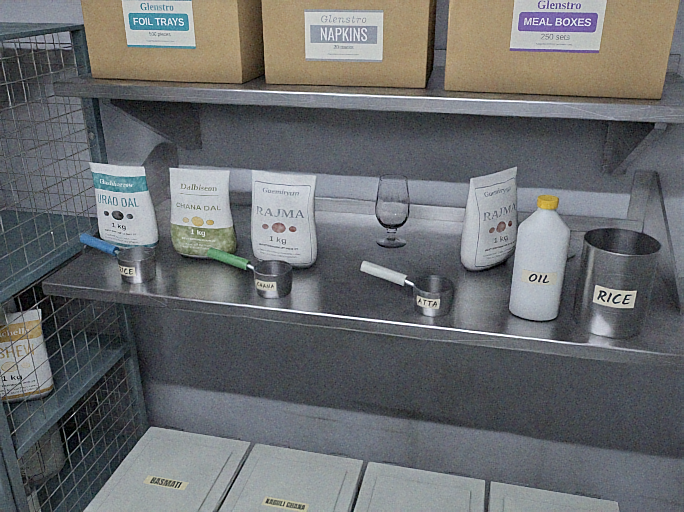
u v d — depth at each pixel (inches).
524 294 50.06
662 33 45.97
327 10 51.61
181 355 87.33
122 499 66.86
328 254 62.56
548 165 66.32
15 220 71.34
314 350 81.97
